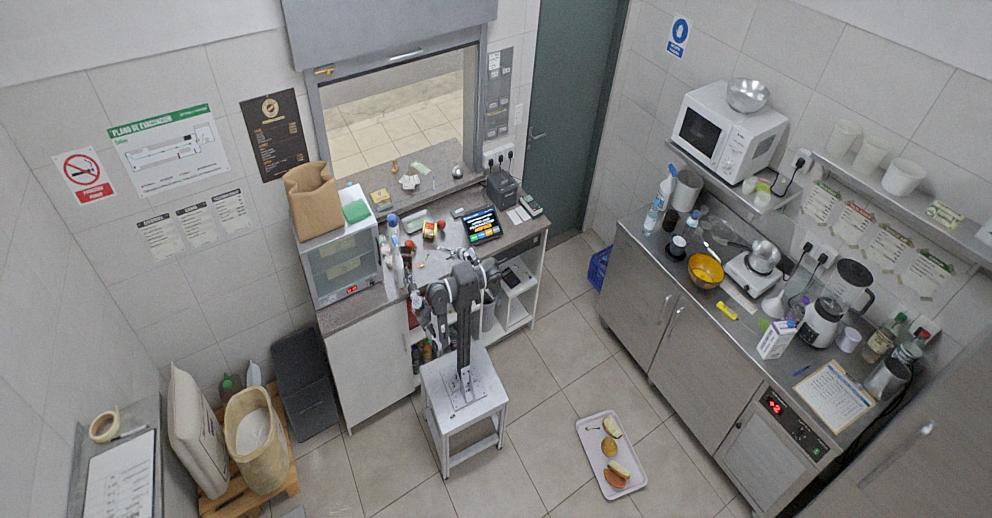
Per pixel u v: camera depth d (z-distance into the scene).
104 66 1.767
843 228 2.339
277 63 2.090
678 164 3.178
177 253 2.298
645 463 2.866
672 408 3.107
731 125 2.362
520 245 2.855
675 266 2.689
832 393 2.161
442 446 2.549
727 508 2.700
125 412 1.693
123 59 1.779
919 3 1.866
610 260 3.141
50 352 1.599
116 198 2.026
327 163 2.218
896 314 2.193
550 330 3.513
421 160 3.172
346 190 2.482
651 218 2.765
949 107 1.871
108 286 2.206
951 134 1.887
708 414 2.677
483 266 2.191
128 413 1.690
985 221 1.861
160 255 2.257
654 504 2.711
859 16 2.054
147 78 1.860
